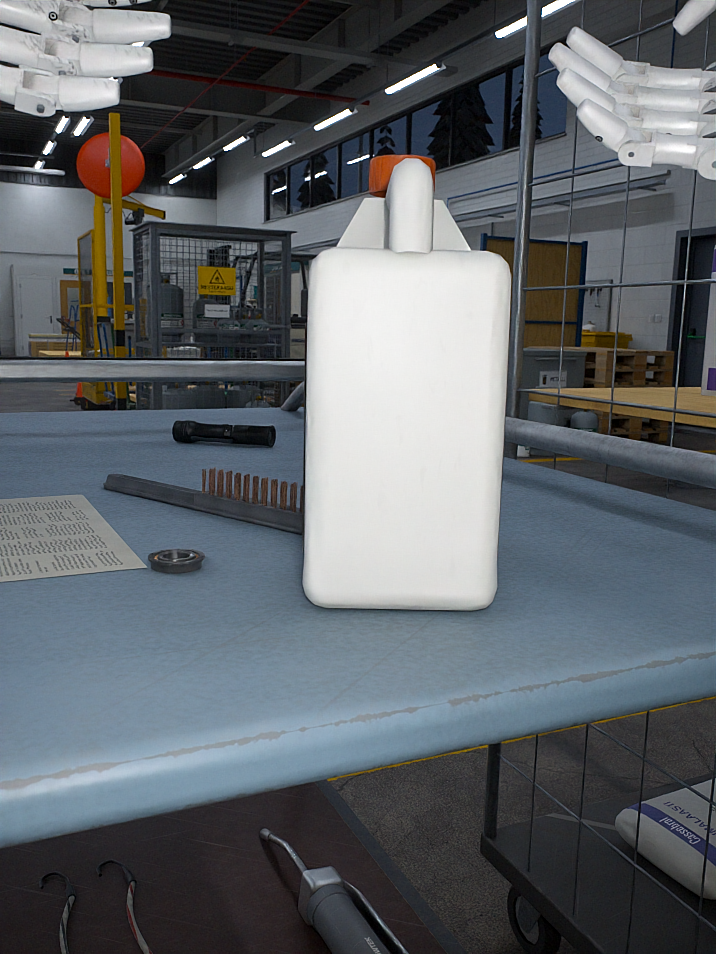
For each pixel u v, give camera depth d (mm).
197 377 1175
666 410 1049
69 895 1196
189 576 517
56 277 23218
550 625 447
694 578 538
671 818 1401
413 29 13881
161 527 637
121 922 1161
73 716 332
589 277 10786
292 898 1217
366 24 12665
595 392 1281
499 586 512
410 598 454
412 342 430
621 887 1333
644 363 7992
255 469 898
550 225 11429
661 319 9728
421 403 435
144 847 1327
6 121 21009
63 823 297
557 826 1492
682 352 9681
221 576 519
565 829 1484
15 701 343
